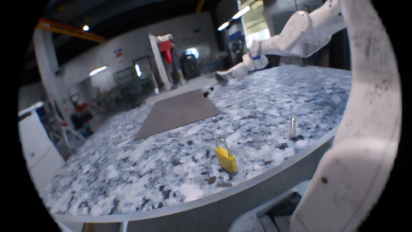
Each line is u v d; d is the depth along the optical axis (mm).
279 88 603
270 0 3051
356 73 73
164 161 317
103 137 567
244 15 4689
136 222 716
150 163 319
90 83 9449
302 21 269
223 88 849
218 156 253
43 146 507
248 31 4919
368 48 55
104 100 6929
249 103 528
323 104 361
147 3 5908
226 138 351
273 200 427
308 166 845
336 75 575
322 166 85
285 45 353
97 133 651
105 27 5664
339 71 627
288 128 314
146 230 657
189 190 222
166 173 275
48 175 464
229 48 4412
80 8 3386
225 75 734
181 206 201
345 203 58
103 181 270
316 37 282
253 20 4310
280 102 464
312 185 99
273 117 384
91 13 3940
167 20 6814
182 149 351
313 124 294
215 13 7040
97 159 379
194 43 7703
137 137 478
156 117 641
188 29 7307
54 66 2915
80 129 2100
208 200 226
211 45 7977
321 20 226
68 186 248
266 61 618
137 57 7078
